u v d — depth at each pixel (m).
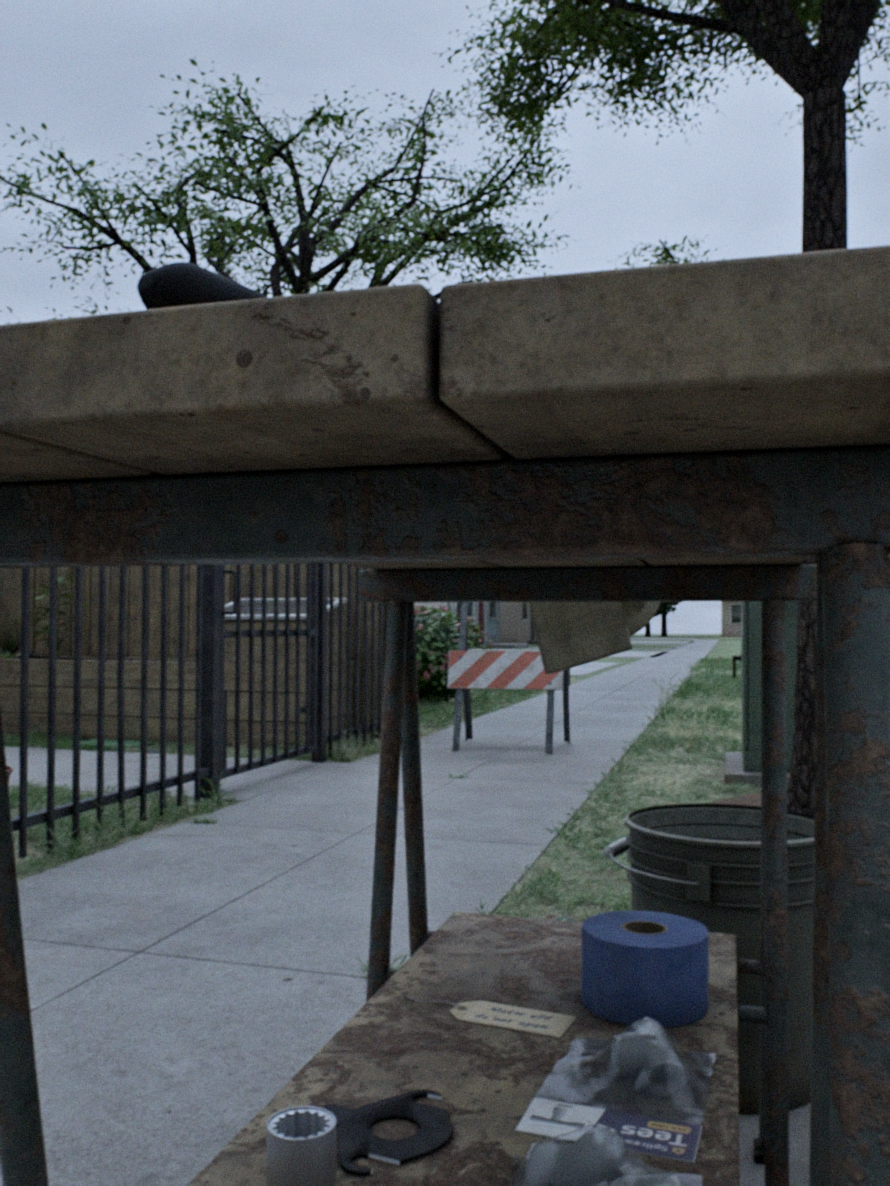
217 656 3.822
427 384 0.316
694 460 0.399
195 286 0.385
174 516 0.464
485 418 0.339
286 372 0.325
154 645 6.317
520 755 5.096
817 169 3.507
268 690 5.396
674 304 0.295
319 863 2.757
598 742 5.680
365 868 2.703
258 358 0.328
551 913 2.335
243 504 0.454
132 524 0.470
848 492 0.383
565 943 1.199
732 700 8.486
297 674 4.535
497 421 0.344
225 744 3.936
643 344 0.297
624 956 0.953
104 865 2.716
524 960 1.137
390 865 1.178
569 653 1.334
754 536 0.392
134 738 5.617
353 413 0.332
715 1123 0.760
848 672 0.372
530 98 5.008
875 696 0.367
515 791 3.980
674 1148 0.720
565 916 2.290
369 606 5.921
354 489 0.439
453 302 0.314
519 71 5.095
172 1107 1.348
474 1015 0.971
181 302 0.386
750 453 0.394
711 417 0.335
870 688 0.368
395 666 1.216
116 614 6.397
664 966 0.945
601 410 0.326
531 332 0.307
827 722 0.377
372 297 0.318
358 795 3.872
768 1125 1.017
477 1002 1.006
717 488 0.397
